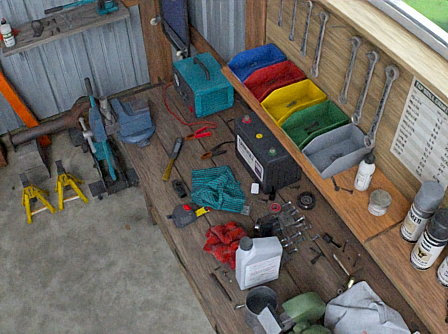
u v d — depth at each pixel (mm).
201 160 1957
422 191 1080
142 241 2747
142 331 2370
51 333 2350
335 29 1343
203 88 2012
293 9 1466
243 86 1671
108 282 2565
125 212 2889
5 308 2439
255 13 1799
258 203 1805
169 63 3257
